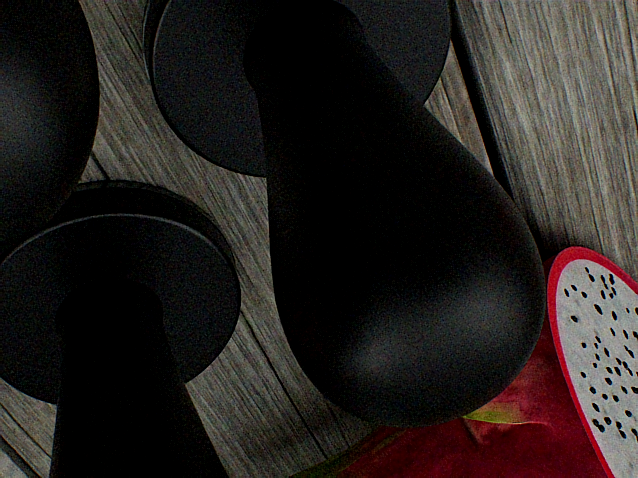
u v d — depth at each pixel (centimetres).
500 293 14.2
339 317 14.4
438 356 14.3
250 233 24.5
